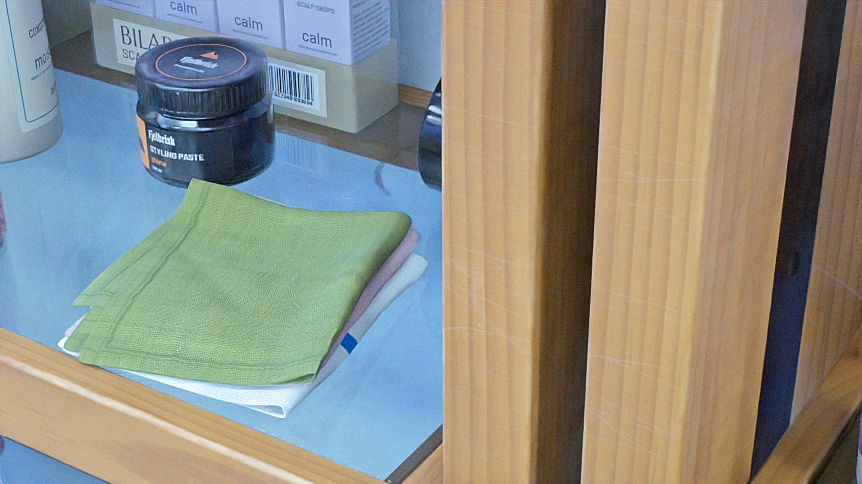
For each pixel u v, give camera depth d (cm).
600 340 50.1
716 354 50.7
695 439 51.3
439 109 72.6
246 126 78.1
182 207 73.9
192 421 61.8
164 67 78.6
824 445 60.3
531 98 47.4
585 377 56.8
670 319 48.2
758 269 52.3
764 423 80.5
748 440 57.0
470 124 49.1
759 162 49.2
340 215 72.3
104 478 65.5
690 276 47.0
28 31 79.6
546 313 52.1
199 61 79.2
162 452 62.5
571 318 54.1
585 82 49.9
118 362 64.9
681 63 44.0
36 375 65.0
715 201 46.5
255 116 78.5
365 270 67.0
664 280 47.6
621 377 50.2
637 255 47.8
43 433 66.6
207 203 73.9
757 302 53.2
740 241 49.7
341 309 64.8
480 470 55.7
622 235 47.8
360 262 67.4
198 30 87.5
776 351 78.8
